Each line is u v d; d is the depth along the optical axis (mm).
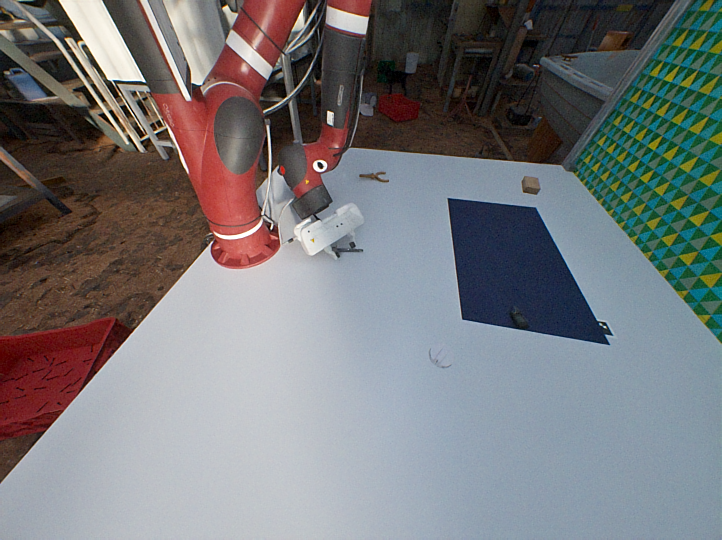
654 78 743
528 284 619
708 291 548
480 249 705
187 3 1631
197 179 508
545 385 459
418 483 366
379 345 511
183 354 498
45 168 2581
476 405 436
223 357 494
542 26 5941
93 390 453
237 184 512
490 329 536
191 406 435
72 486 364
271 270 652
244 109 464
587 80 1248
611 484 366
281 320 551
